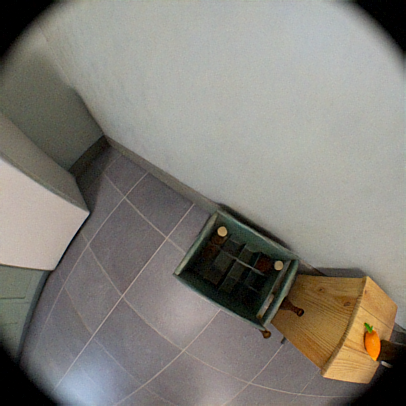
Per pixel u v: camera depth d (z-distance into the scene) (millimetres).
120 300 443
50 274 454
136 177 749
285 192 226
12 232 181
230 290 457
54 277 450
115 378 211
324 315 194
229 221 369
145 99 245
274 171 208
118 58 152
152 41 105
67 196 474
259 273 439
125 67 173
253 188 288
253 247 446
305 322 236
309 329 202
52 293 395
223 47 88
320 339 145
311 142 123
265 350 315
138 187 714
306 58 55
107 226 614
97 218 638
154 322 405
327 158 120
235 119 175
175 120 259
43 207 325
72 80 339
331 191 146
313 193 177
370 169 77
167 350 340
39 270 346
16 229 201
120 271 508
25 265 244
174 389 222
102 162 857
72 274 478
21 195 209
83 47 126
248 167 245
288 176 194
